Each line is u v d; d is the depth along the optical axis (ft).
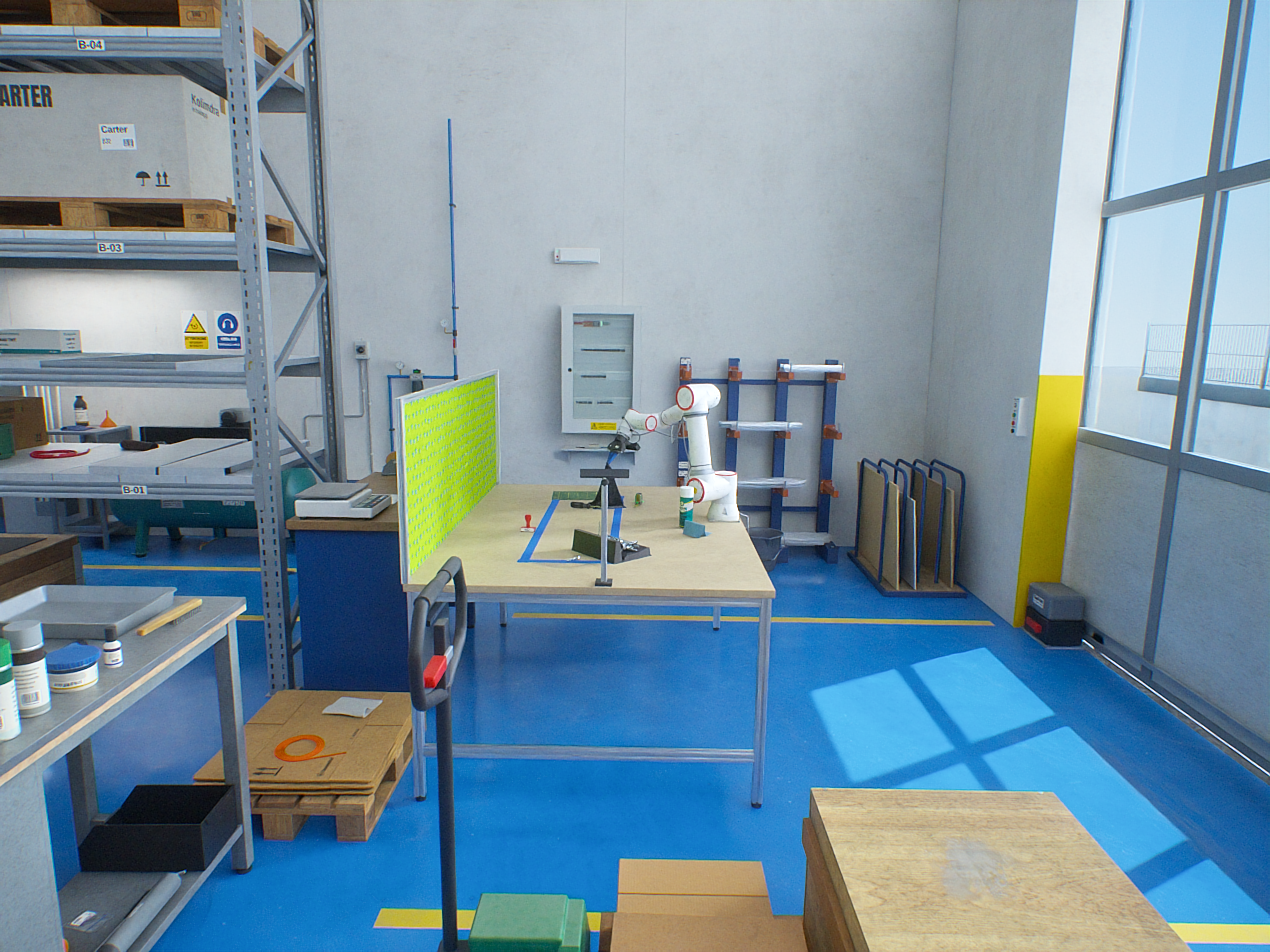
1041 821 6.569
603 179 20.483
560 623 16.149
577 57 19.976
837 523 22.029
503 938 5.871
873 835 6.355
